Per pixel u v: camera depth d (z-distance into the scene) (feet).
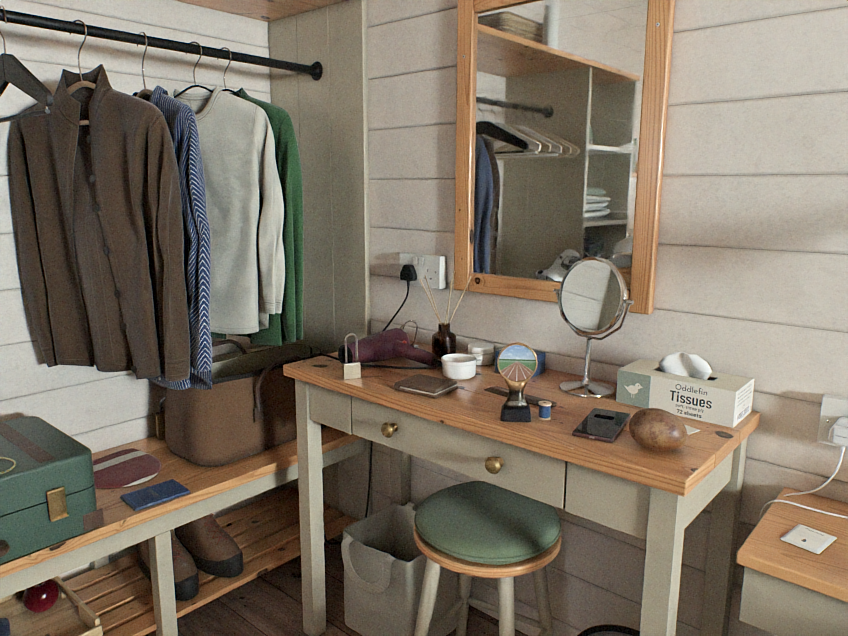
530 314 5.333
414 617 5.386
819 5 3.749
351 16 6.106
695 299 4.440
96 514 4.669
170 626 5.339
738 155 4.141
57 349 5.365
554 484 3.874
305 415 5.374
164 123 4.691
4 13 4.402
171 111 4.928
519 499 4.911
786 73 3.903
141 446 6.253
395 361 5.472
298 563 6.919
